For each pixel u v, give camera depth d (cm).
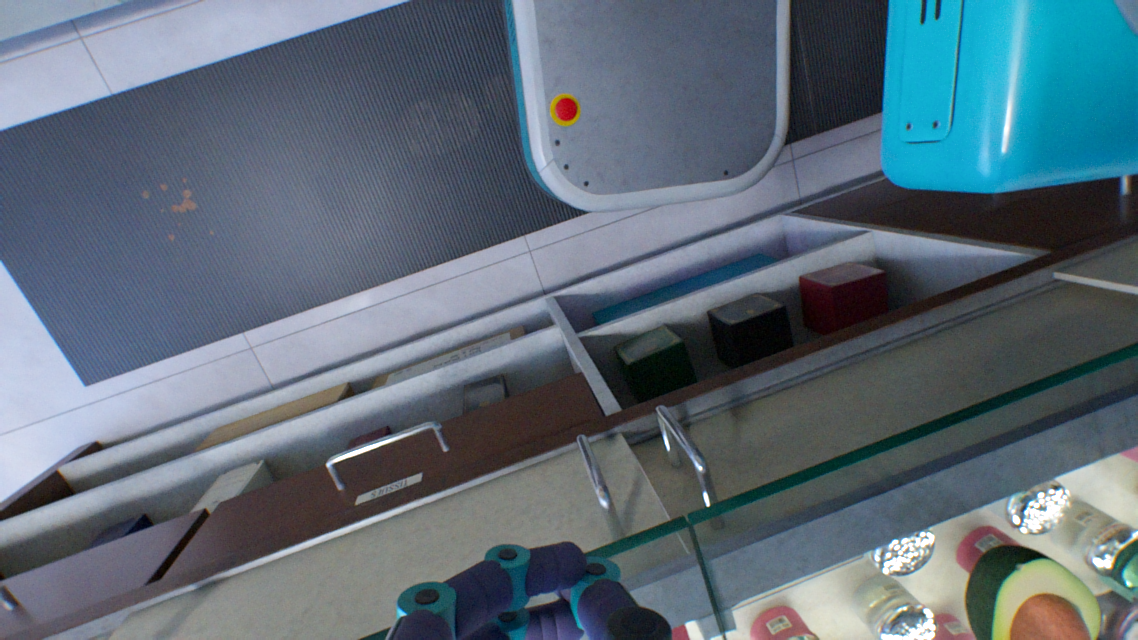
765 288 83.4
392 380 99.4
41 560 85.6
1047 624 31.7
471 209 109.5
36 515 83.5
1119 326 48.4
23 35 91.1
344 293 110.2
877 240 83.3
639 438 54.2
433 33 99.9
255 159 101.1
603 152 86.3
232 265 105.6
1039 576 32.1
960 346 53.1
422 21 99.1
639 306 102.6
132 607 50.8
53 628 51.1
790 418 50.9
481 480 53.4
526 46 80.8
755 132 89.2
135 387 109.4
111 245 101.4
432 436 64.3
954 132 23.7
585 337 81.1
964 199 83.1
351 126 102.1
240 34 95.8
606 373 83.2
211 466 85.6
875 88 115.4
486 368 88.1
